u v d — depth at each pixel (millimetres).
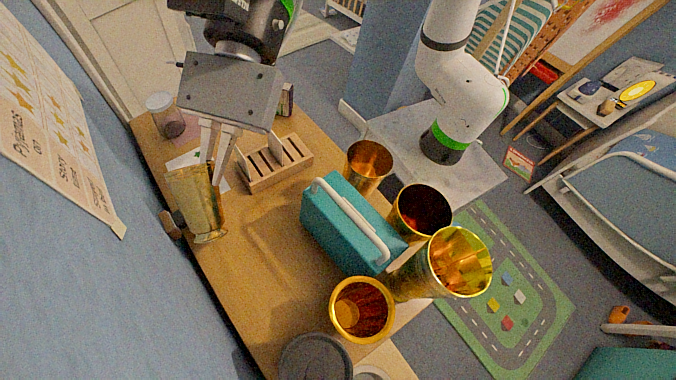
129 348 128
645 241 972
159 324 183
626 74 1136
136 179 388
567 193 1153
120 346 121
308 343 260
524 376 1042
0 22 169
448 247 311
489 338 1107
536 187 1295
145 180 462
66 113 205
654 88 1031
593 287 1190
